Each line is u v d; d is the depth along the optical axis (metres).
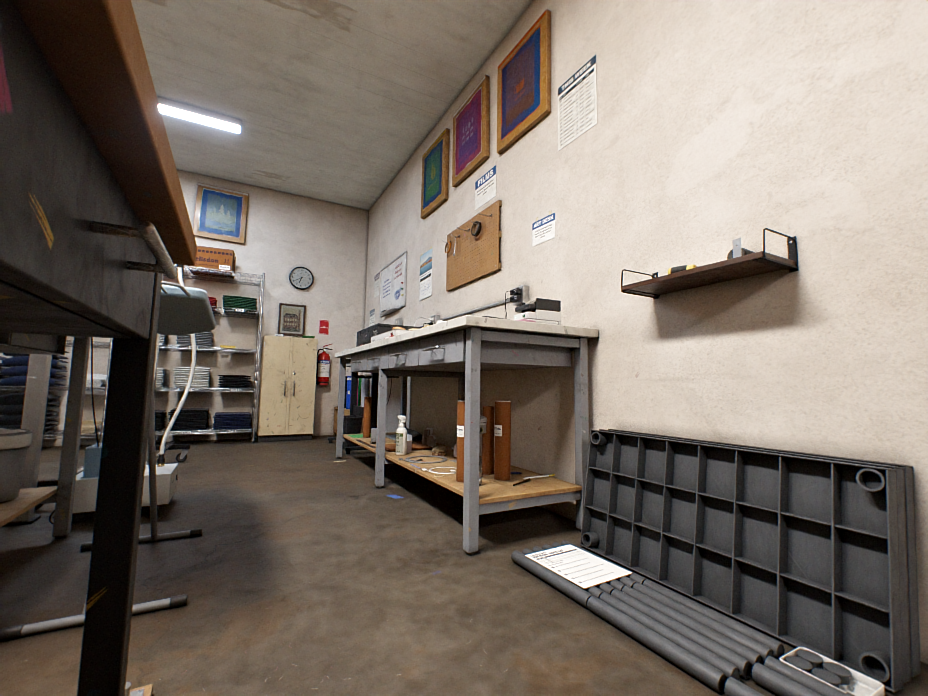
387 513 2.079
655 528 1.440
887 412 1.073
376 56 3.038
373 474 2.979
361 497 2.367
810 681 0.867
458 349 1.735
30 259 0.246
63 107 0.275
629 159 1.851
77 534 1.733
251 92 3.434
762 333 1.339
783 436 1.271
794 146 1.293
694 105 1.594
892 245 1.084
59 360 3.893
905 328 1.053
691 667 0.923
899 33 1.097
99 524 0.568
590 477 1.726
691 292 1.558
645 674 0.935
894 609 0.911
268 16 2.720
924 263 1.031
